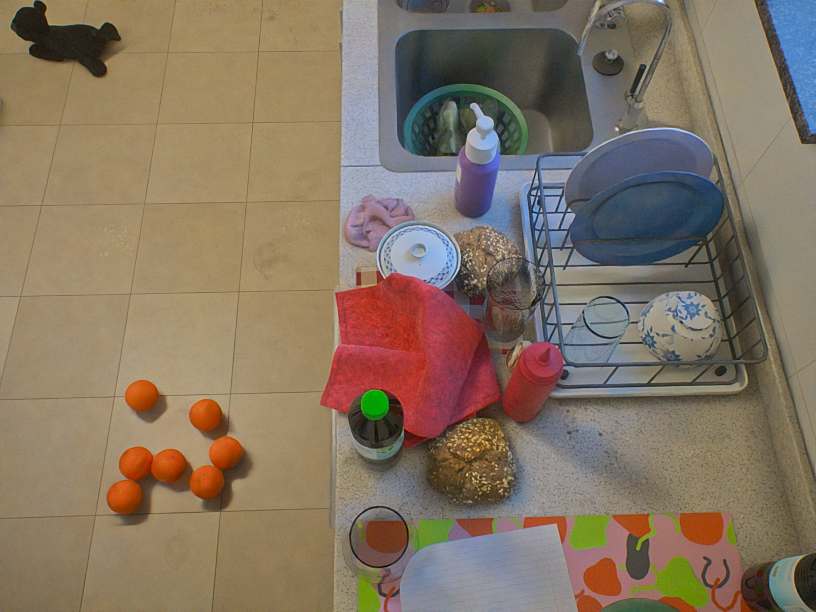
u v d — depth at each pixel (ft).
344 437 3.076
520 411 2.974
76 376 6.060
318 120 7.281
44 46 7.415
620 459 3.047
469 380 3.106
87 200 6.831
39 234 6.662
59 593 5.323
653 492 2.988
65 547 5.463
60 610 5.273
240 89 7.447
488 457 2.914
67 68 7.544
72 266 6.519
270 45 7.718
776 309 3.123
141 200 6.837
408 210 3.556
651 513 2.951
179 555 5.445
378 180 3.661
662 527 2.923
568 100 4.253
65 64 7.568
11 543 5.473
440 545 2.877
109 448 5.796
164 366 6.107
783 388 3.020
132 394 5.727
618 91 3.921
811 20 2.950
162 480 5.526
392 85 3.924
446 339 3.043
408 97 4.529
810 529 2.820
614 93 3.914
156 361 6.126
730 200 3.431
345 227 3.490
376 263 3.450
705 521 2.935
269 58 7.637
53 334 6.226
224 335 6.237
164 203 6.825
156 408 5.945
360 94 3.907
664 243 3.276
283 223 6.742
